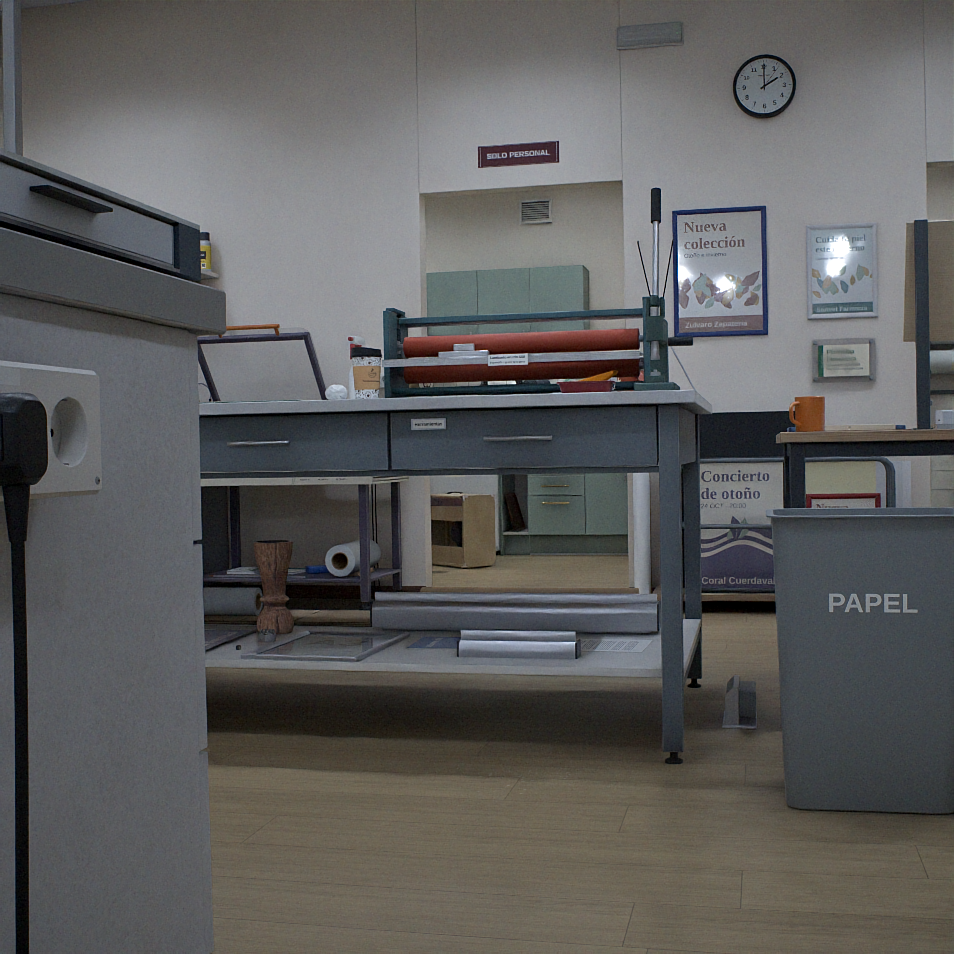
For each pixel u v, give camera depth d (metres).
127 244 0.892
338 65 6.460
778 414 5.877
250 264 6.599
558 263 9.454
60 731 0.783
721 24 6.024
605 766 2.976
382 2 6.398
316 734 3.372
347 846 2.401
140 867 0.881
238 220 6.607
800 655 2.558
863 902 2.046
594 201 9.380
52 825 0.772
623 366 3.457
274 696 3.913
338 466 3.150
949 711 2.501
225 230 6.625
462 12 6.307
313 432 3.162
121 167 6.750
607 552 8.936
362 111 6.439
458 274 9.299
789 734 2.584
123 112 6.739
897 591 2.506
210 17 6.611
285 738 3.330
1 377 0.649
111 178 6.765
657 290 3.056
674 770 2.926
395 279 6.425
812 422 3.254
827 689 2.550
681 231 6.091
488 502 8.153
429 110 6.359
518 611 3.672
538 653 3.223
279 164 6.547
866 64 5.880
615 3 6.134
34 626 0.757
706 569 5.732
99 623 0.833
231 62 6.592
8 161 0.754
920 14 5.818
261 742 3.287
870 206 5.896
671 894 2.108
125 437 0.870
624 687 3.960
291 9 6.509
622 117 6.143
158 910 0.907
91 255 0.808
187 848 0.955
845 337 5.939
